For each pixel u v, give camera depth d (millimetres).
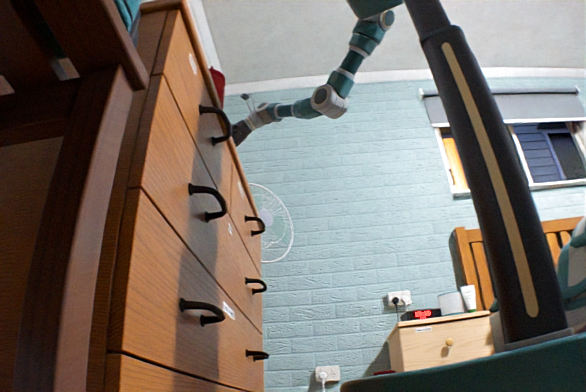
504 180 629
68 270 238
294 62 2790
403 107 2767
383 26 1275
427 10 892
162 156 526
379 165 2549
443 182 2450
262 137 2738
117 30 305
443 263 2193
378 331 2049
